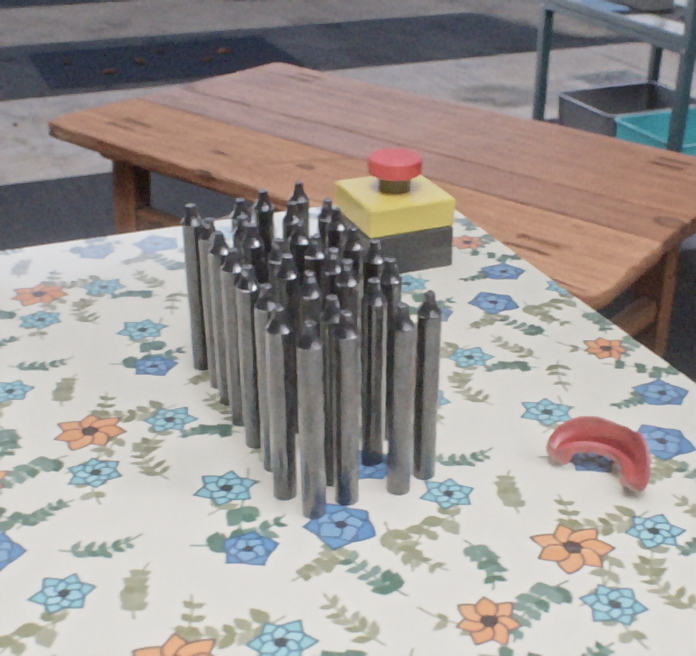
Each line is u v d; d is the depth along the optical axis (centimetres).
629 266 155.2
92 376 64.4
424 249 78.1
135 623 45.7
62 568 48.8
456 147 203.4
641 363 67.0
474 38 478.1
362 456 56.6
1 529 51.2
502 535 51.5
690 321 229.4
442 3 551.2
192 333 64.0
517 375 65.4
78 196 290.3
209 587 47.8
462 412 61.4
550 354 67.8
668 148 240.4
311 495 51.6
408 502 53.7
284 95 234.5
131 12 516.2
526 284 77.2
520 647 44.9
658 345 211.2
